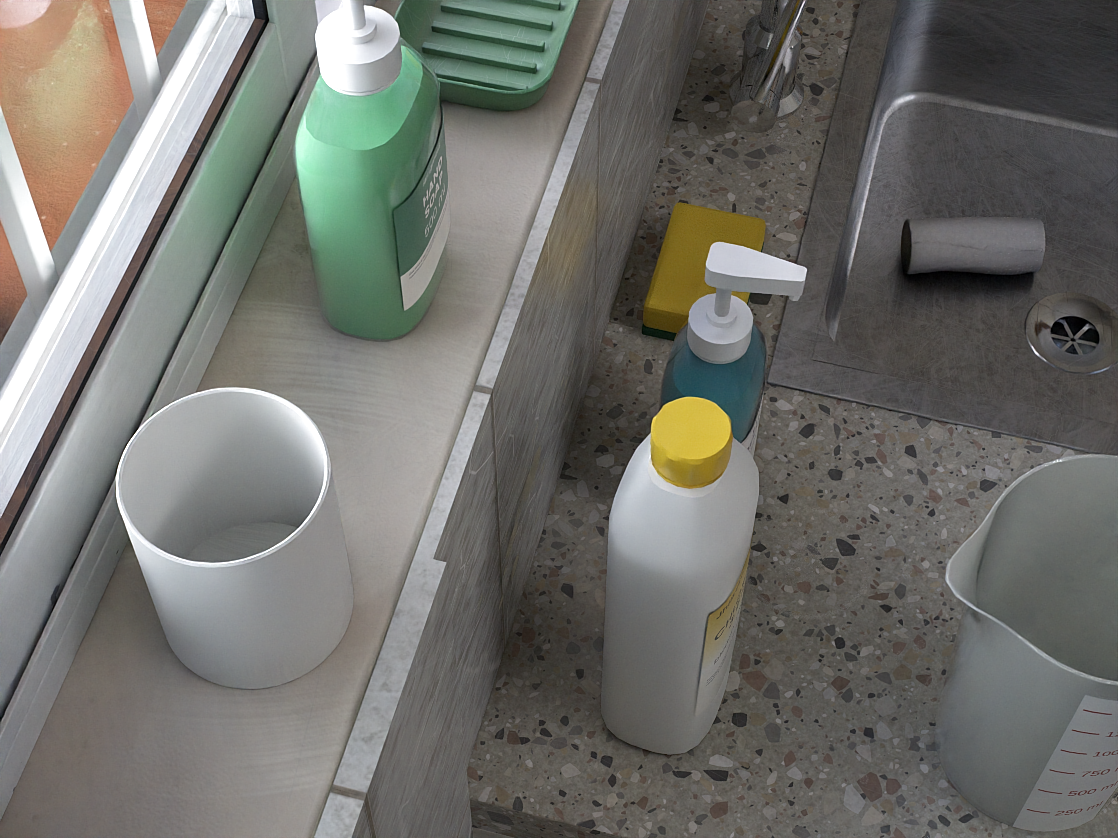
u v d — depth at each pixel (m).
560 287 0.971
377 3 0.988
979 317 1.419
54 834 0.726
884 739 1.021
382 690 0.762
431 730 0.846
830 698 1.035
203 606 0.705
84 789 0.737
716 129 1.277
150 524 0.747
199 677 0.765
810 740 1.021
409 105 0.778
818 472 1.119
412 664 0.771
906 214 1.477
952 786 1.005
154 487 0.740
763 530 1.097
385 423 0.836
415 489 0.817
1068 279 1.440
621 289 1.198
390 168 0.771
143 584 0.790
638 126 1.126
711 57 1.316
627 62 1.029
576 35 0.975
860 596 1.072
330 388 0.847
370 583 0.790
